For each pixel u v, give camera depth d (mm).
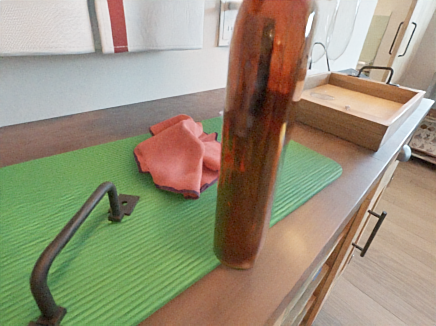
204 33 557
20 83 357
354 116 415
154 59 494
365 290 1216
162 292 169
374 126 397
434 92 2626
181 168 276
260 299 175
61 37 317
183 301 169
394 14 1866
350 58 1299
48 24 302
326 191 297
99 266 181
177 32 434
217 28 578
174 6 410
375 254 1418
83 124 390
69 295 161
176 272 182
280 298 177
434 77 2146
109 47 369
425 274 1332
